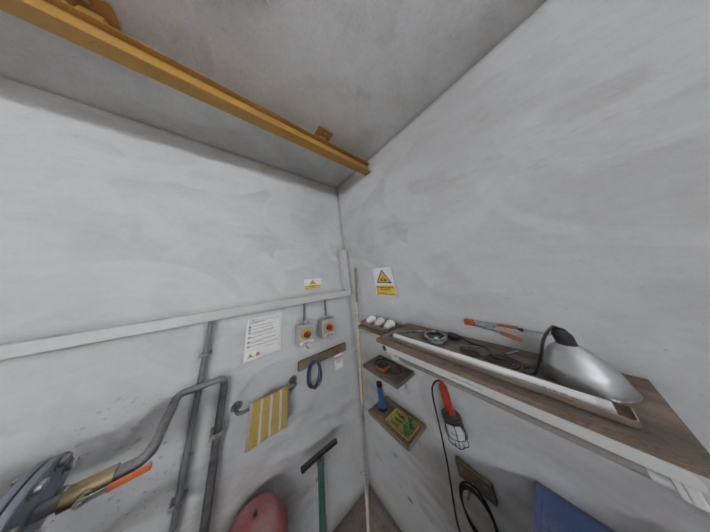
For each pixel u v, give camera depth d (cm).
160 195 93.5
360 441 110.0
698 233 38.3
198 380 75.0
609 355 45.3
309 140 111.9
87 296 67.7
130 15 60.7
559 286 53.6
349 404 114.3
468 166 80.4
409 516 82.3
